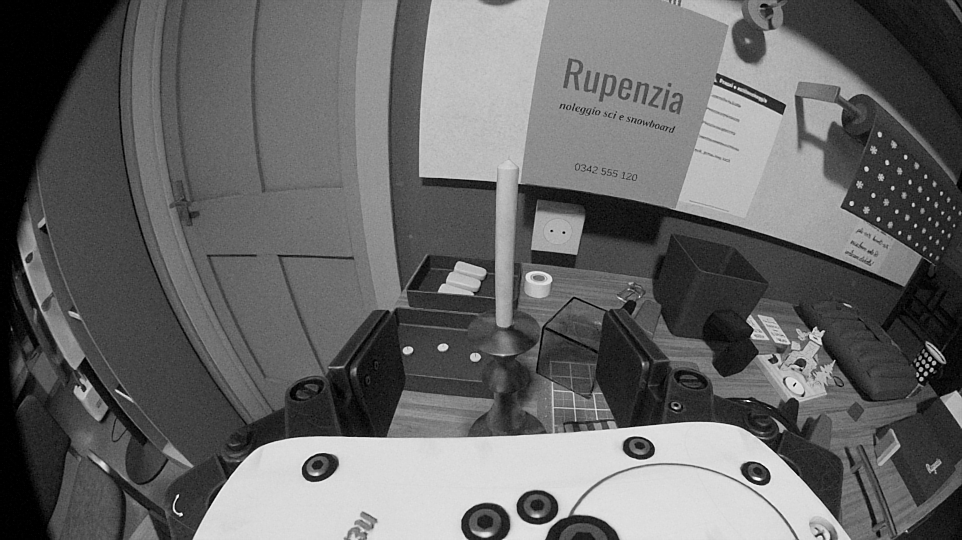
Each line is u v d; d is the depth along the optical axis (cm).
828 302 62.7
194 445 62.3
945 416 39.4
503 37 34.8
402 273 61.6
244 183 49.8
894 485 32.9
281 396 101.5
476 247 59.7
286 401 5.5
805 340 46.4
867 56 31.9
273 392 99.7
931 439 38.4
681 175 44.1
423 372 37.0
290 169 52.4
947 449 37.2
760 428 7.2
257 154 46.9
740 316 49.8
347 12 32.8
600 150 41.3
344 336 86.0
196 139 37.7
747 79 39.4
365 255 68.8
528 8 32.1
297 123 46.2
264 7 24.6
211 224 53.2
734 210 55.6
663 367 8.6
